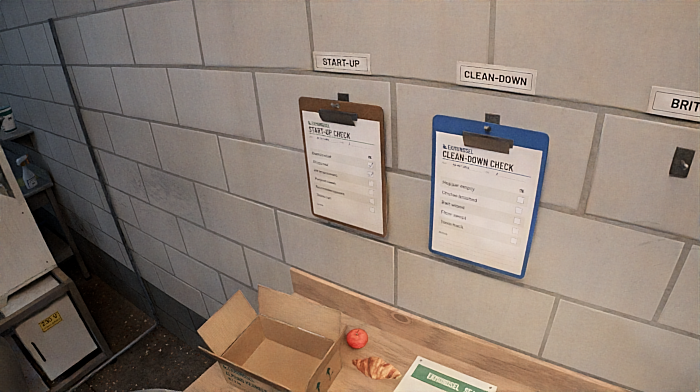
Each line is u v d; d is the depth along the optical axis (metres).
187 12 1.108
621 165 0.663
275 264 1.415
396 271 1.103
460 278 0.989
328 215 1.109
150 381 2.177
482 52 0.721
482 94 0.760
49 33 1.701
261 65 1.040
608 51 0.598
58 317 1.997
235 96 1.150
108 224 2.293
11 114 2.428
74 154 2.147
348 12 0.835
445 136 0.815
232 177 1.328
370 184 0.981
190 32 1.138
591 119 0.662
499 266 0.875
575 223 0.761
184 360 2.312
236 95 1.146
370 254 1.126
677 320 0.712
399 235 1.038
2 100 2.666
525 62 0.685
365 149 0.943
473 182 0.825
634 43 0.570
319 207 1.115
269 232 1.347
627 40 0.574
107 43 1.431
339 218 1.091
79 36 1.538
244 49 1.047
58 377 2.191
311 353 1.142
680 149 0.591
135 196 1.864
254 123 1.155
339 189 1.044
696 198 0.608
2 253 1.842
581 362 0.888
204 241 1.642
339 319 1.041
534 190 0.755
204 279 1.812
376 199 0.991
